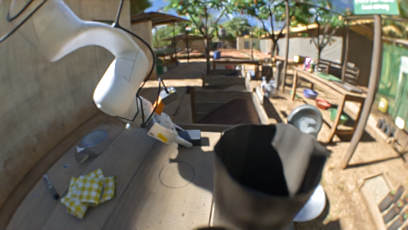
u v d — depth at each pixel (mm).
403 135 1136
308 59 2343
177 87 4030
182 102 2988
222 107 1900
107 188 281
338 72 4570
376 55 572
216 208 145
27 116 1075
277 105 2701
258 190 234
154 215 242
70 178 294
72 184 257
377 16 391
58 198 221
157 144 455
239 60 4342
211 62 9140
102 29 179
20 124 938
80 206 205
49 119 1520
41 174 1057
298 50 9334
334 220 677
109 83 215
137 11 14140
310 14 2807
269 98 3040
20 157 883
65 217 185
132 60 244
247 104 1696
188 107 2746
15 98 823
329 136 1543
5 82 591
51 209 185
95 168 345
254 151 197
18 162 827
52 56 127
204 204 268
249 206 99
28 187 790
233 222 123
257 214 99
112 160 382
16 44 626
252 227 113
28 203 157
